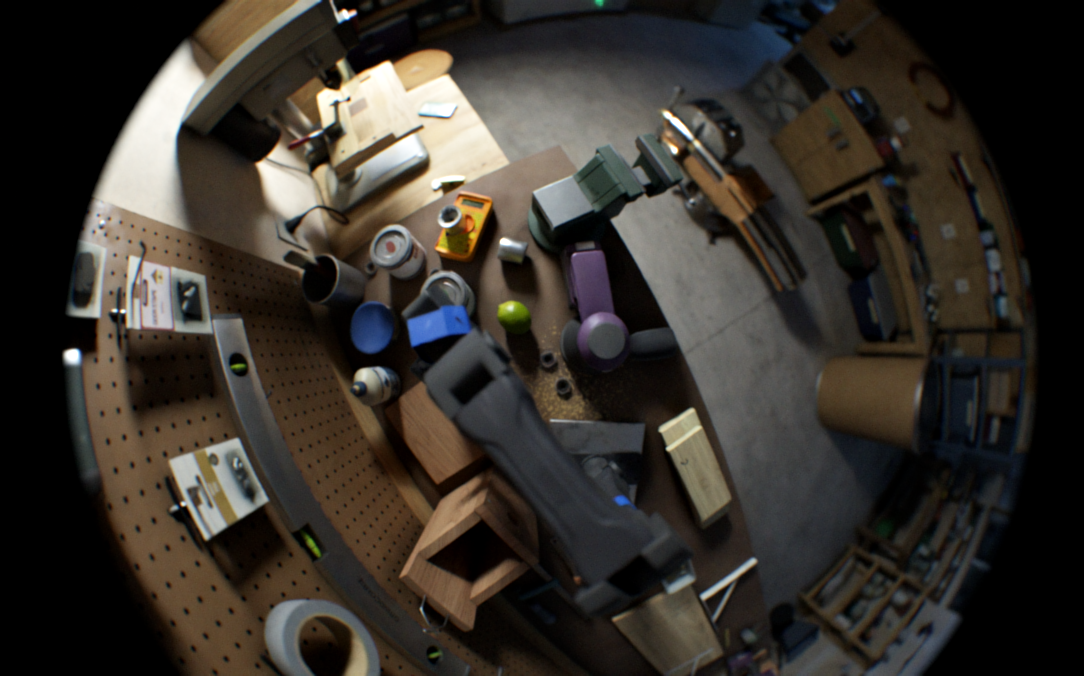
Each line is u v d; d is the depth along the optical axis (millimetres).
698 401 677
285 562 207
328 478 372
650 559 195
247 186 384
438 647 300
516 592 631
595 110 1535
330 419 451
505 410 255
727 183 1218
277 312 405
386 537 421
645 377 665
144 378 105
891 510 1659
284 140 577
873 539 1529
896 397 981
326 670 142
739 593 716
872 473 1825
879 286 1420
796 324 1669
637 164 560
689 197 578
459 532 433
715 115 1041
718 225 1531
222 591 102
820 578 1820
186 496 111
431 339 306
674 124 1266
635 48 1542
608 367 532
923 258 913
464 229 596
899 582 888
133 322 82
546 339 648
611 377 660
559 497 226
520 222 637
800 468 1708
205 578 92
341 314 611
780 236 1219
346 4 721
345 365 591
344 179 697
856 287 1590
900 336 1500
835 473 1754
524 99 1500
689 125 1193
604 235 652
